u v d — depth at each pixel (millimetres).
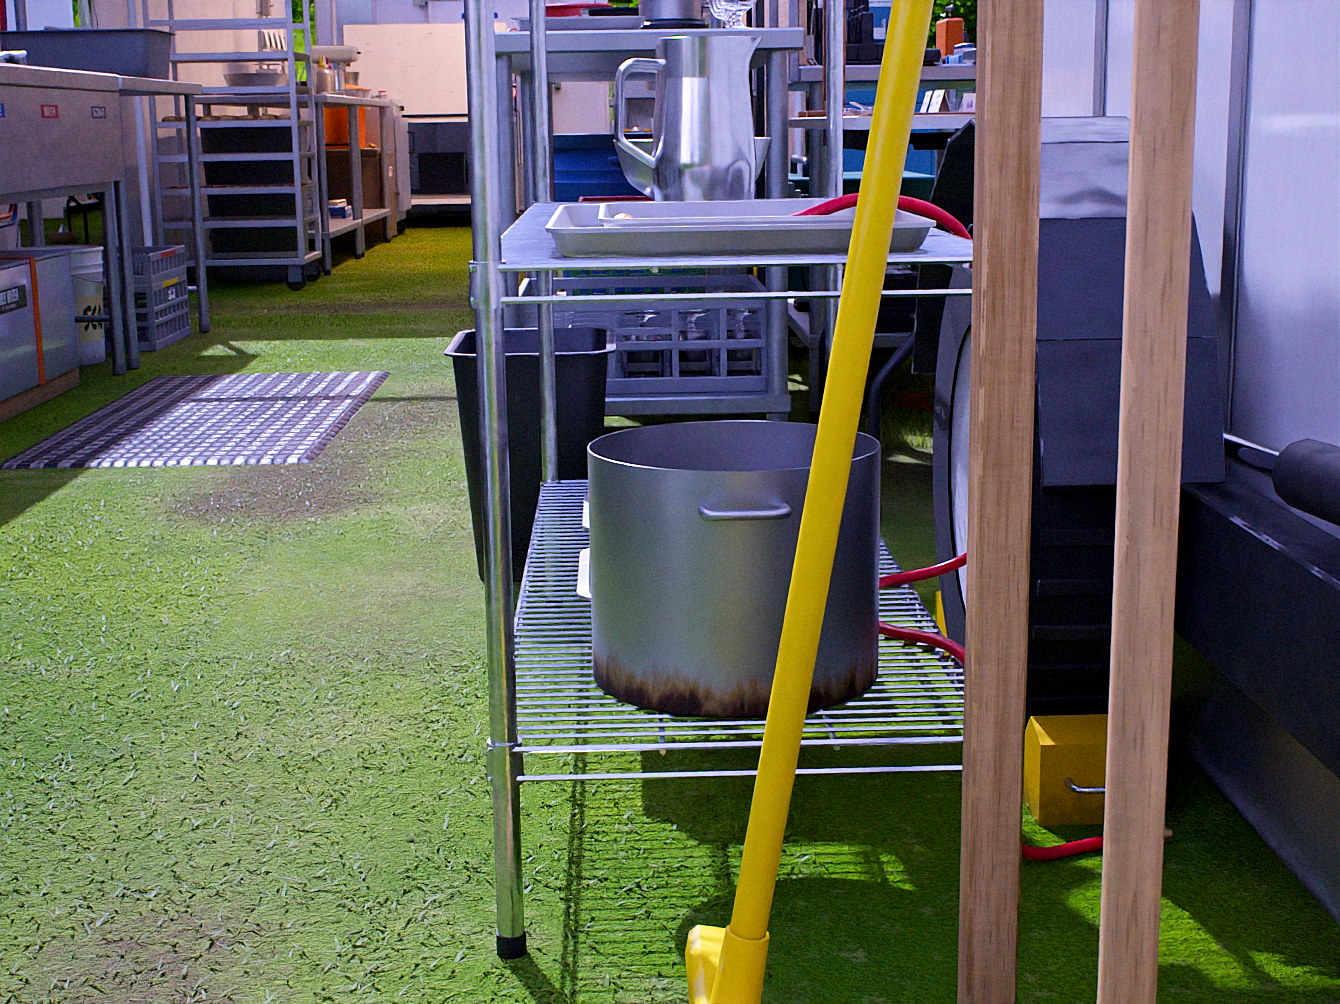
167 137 9125
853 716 2279
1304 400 1728
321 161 9096
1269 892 1742
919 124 3046
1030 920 1691
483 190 1489
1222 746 1963
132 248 6577
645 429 1847
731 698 1647
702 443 1877
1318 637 1509
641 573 1655
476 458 2914
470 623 2730
